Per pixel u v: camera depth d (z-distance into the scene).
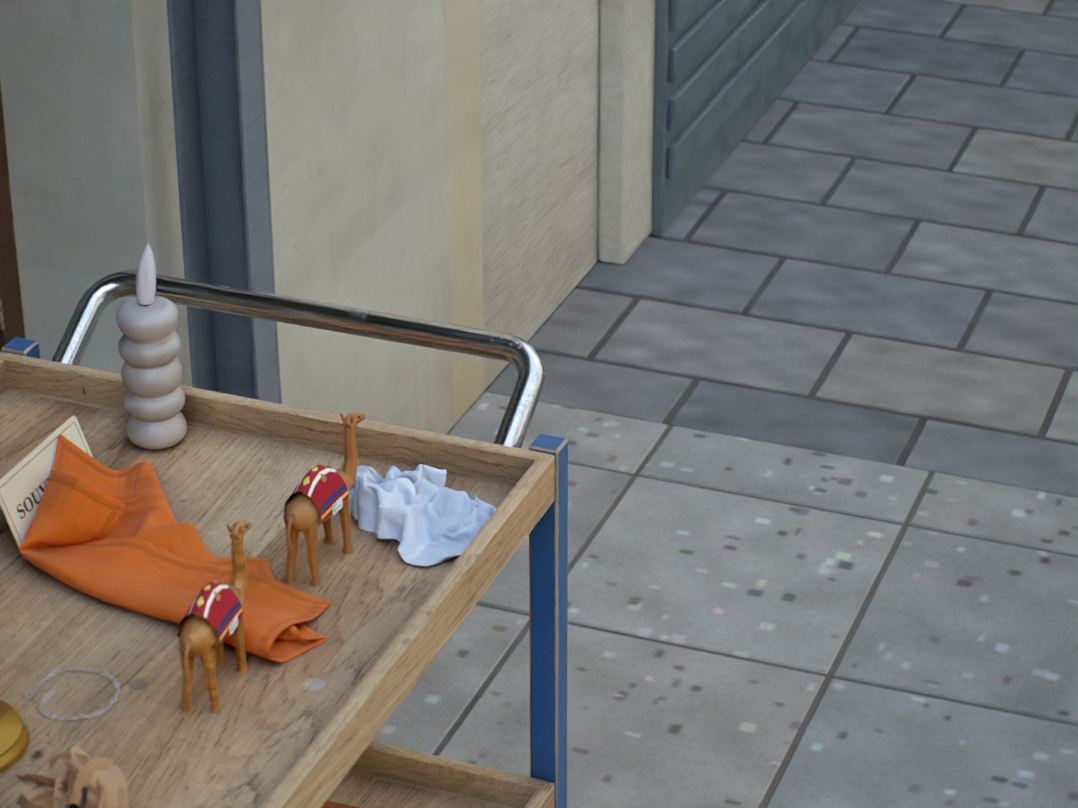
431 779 2.107
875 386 3.877
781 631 3.272
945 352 3.979
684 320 4.081
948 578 3.383
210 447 1.997
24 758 1.625
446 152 3.555
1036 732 3.065
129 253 2.784
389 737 3.066
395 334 2.038
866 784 2.976
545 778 2.078
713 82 4.470
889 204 4.499
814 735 3.066
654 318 4.088
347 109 3.210
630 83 4.127
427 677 3.181
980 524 3.509
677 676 3.182
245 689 1.698
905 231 4.395
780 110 4.905
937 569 3.404
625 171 4.185
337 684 1.704
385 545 1.865
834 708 3.117
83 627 1.765
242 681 1.707
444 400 3.713
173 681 1.706
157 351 1.948
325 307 2.061
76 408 2.056
